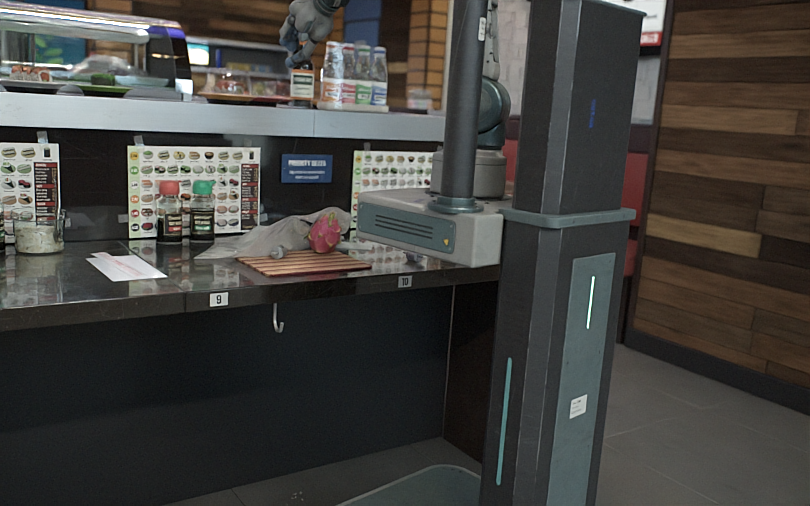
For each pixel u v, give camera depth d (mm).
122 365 1820
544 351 1132
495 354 1180
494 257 1140
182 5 8782
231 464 2043
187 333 1899
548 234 1099
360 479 2153
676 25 3271
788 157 2886
